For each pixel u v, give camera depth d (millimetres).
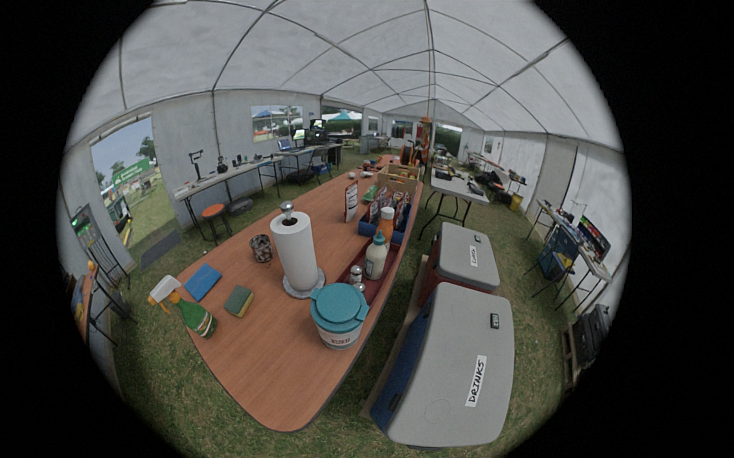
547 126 1135
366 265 487
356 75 3013
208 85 1380
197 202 2008
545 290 798
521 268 1201
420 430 117
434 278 675
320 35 1314
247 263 553
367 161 1488
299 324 374
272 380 228
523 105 1415
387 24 1222
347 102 4834
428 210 2457
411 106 7211
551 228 1227
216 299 395
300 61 1920
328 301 266
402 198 707
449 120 6544
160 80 571
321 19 1012
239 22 597
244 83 1891
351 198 755
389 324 996
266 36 1037
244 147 2532
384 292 468
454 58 1755
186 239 1697
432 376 248
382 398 347
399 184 1107
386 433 133
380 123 8295
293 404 184
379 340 895
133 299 617
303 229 358
